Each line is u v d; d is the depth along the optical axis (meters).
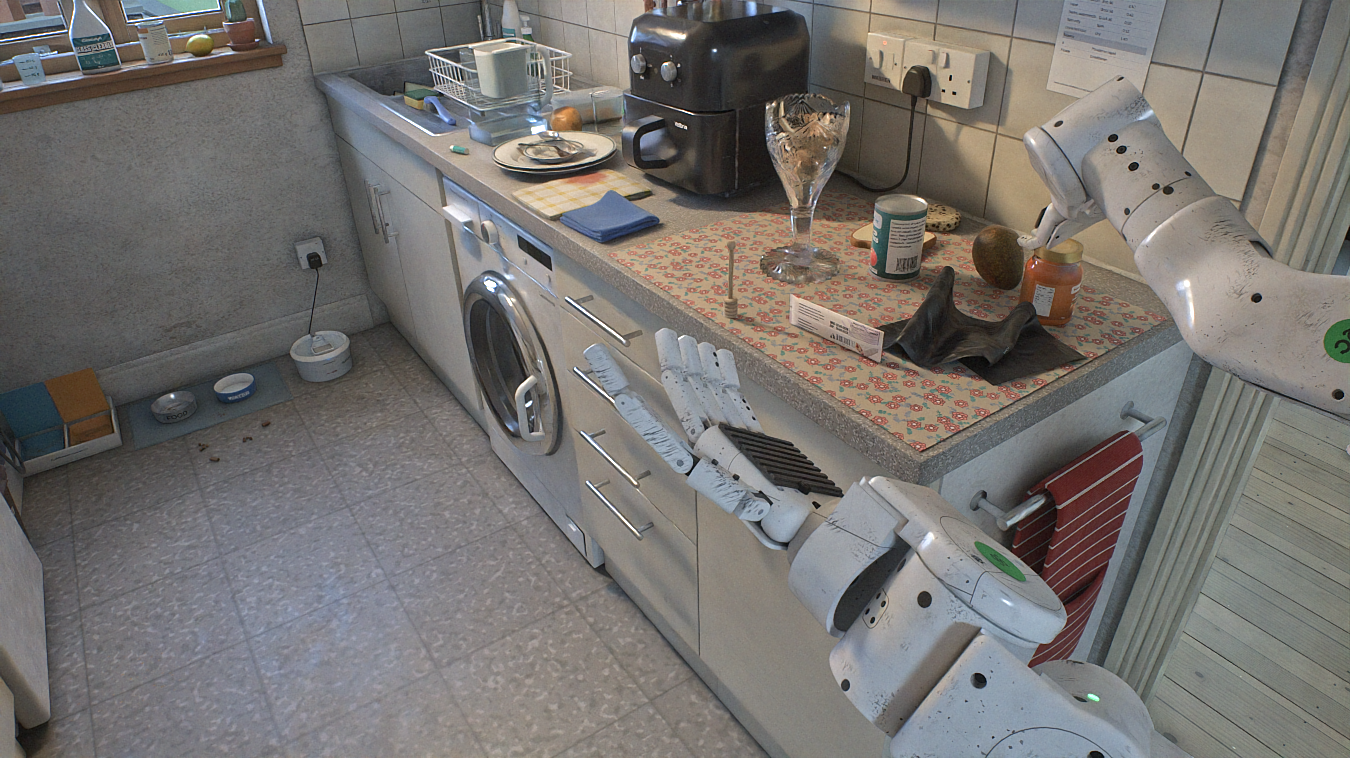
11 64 2.271
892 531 0.428
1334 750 1.545
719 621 1.487
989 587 0.380
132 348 2.686
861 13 1.506
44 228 2.404
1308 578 1.921
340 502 2.275
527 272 1.734
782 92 1.506
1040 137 0.734
